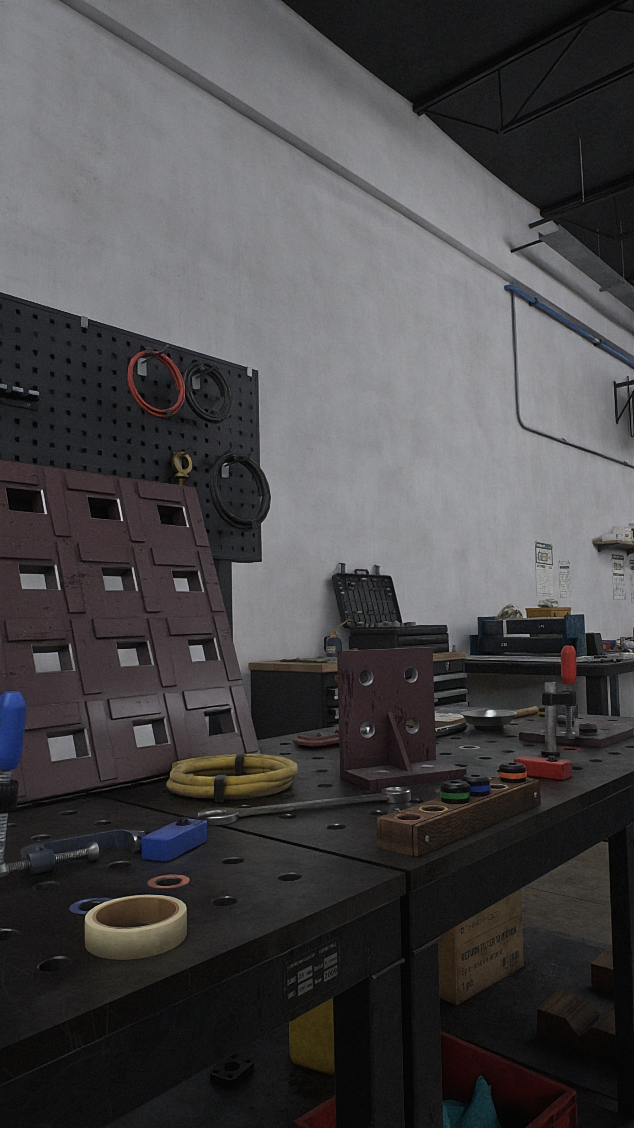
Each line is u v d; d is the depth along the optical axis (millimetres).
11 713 859
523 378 6036
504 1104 1422
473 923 1941
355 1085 868
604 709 3978
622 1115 1441
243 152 3878
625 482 7540
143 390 1790
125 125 3345
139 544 1643
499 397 5724
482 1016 1823
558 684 6172
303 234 4184
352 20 4195
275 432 3931
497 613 5508
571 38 4384
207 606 1712
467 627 5195
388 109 4736
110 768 1387
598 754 1642
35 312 1597
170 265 3487
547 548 6162
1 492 1452
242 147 3874
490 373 5644
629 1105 1437
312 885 874
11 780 877
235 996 712
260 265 3921
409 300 4912
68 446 1695
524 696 5736
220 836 1084
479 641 5007
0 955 702
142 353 1722
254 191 3920
